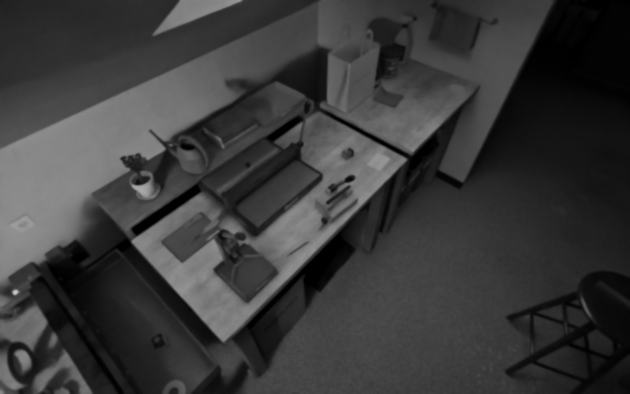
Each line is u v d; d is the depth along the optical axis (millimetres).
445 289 2130
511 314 1970
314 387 1781
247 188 1394
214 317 1177
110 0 459
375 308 2052
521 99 3427
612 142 3013
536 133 3091
